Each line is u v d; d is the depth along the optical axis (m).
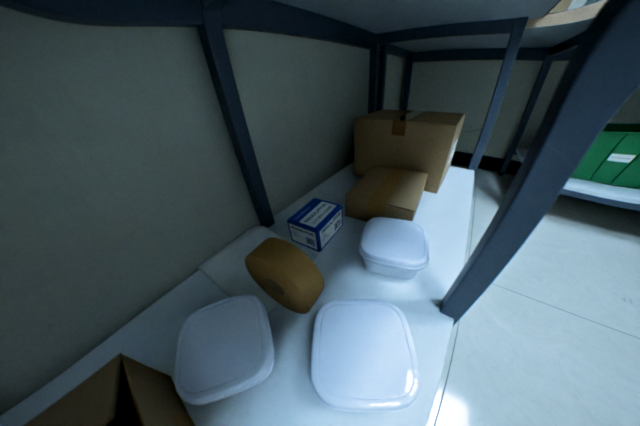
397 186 0.567
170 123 0.352
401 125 0.613
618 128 0.689
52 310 0.268
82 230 0.285
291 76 0.549
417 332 0.310
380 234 0.418
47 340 0.269
